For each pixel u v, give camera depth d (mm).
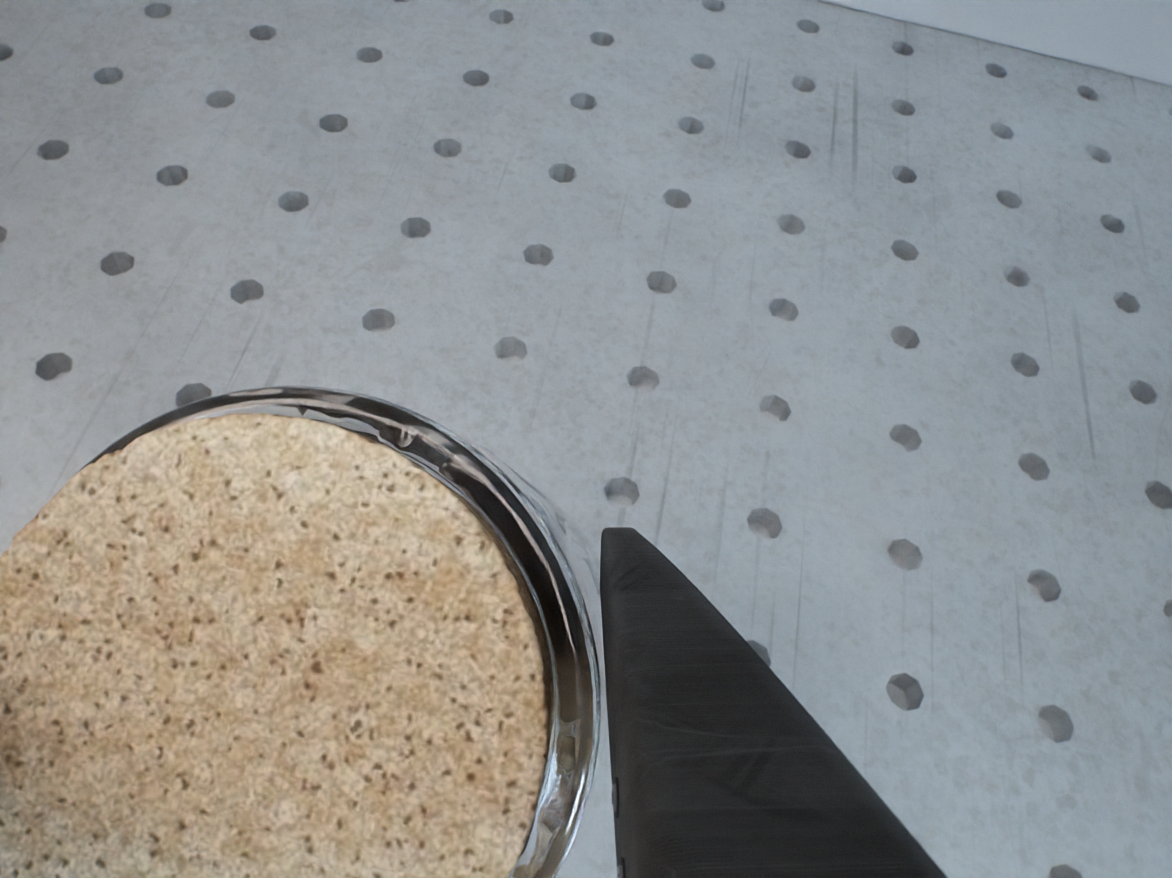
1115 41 473
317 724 98
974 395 359
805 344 361
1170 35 464
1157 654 310
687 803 67
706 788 69
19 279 332
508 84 420
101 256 342
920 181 420
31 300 328
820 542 316
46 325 324
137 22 413
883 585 311
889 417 348
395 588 99
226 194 365
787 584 307
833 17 480
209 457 102
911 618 306
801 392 349
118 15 414
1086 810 279
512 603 98
